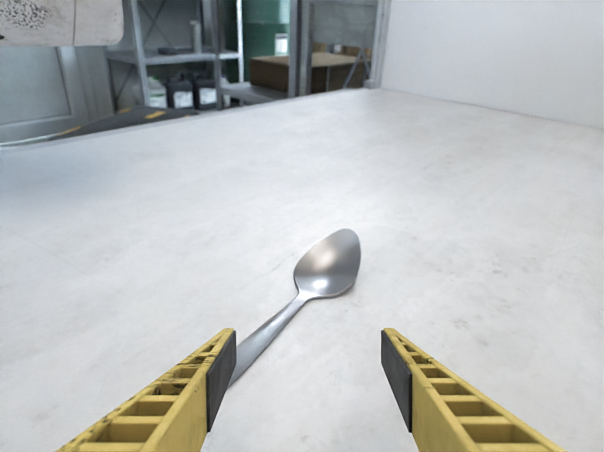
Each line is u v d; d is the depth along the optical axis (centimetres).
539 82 73.1
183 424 9.7
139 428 8.9
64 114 283.6
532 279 29.9
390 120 69.2
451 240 34.5
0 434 18.2
